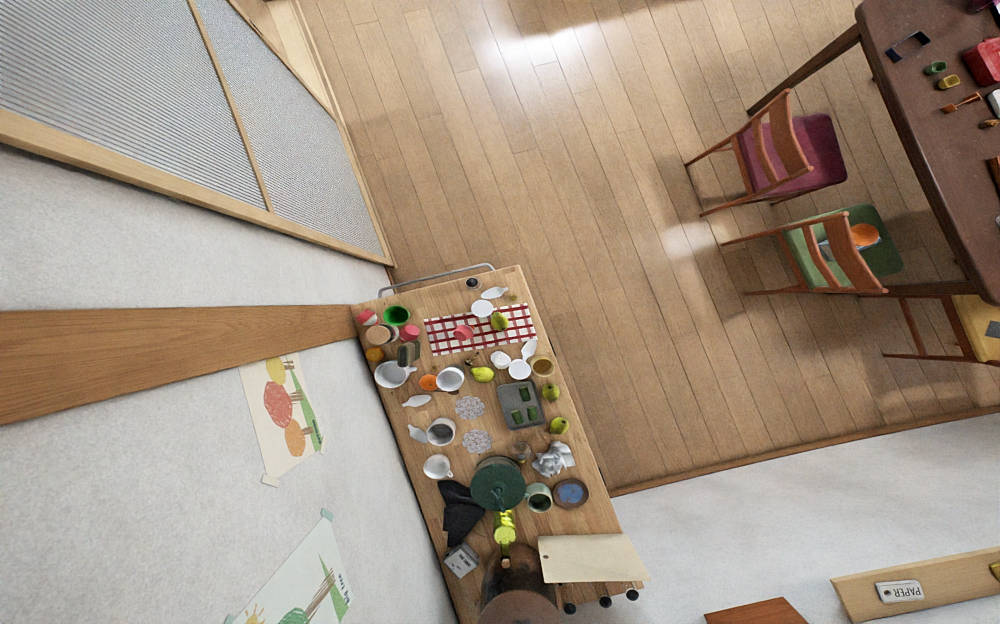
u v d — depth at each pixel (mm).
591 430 2209
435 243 2272
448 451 1389
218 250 836
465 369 1405
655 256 2265
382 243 2186
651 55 2334
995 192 1522
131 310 578
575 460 1386
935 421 2158
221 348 721
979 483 1675
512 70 2331
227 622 570
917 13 1562
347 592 836
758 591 1386
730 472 2097
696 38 2339
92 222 588
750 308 2246
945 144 1533
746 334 2237
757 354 2231
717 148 2010
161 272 670
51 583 415
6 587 386
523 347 1401
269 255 1032
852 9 2345
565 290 2254
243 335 793
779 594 1361
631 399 2218
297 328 1009
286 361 924
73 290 526
